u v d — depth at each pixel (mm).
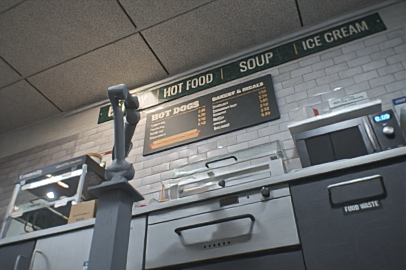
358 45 2543
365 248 1162
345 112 2024
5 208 3158
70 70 3188
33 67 3153
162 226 1535
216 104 2773
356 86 2356
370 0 2692
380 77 2319
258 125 2509
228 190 1482
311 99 2447
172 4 2691
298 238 1270
